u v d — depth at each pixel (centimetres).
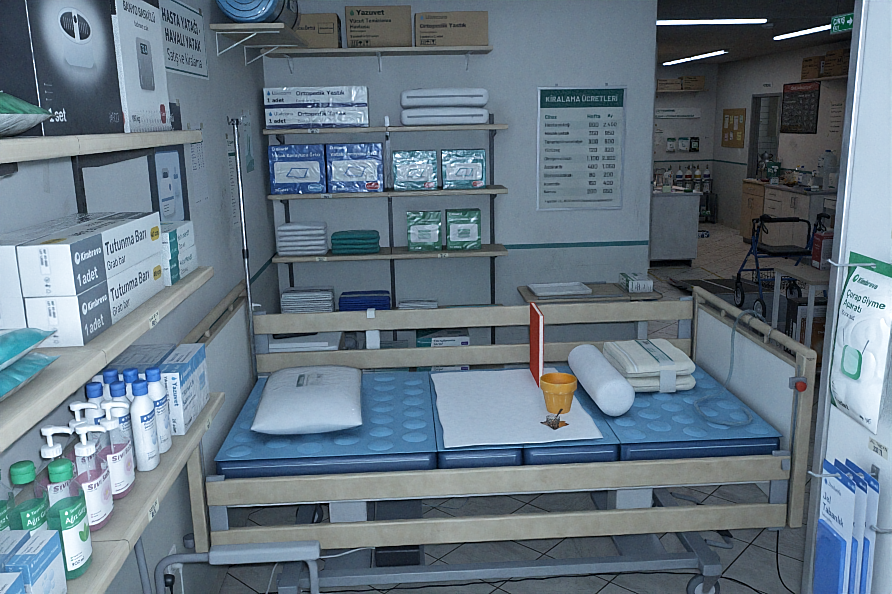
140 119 165.3
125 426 157.7
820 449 163.1
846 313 140.4
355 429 286.6
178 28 277.5
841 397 142.9
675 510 270.4
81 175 186.7
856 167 148.5
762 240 1045.0
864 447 149.0
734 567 318.3
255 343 348.6
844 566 144.9
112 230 143.1
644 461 266.6
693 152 1323.9
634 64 460.7
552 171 471.2
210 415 190.6
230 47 336.1
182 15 283.2
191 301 283.0
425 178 445.2
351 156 435.2
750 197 1080.3
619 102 464.3
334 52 421.0
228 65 357.2
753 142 1183.9
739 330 310.1
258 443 276.4
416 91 428.4
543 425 284.7
